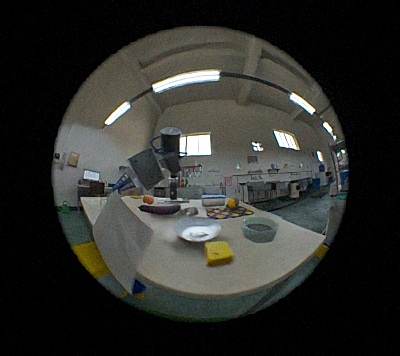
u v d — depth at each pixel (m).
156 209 0.281
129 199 0.495
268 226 0.136
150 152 0.161
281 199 2.127
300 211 0.839
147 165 0.159
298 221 0.606
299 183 1.825
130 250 0.054
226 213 0.309
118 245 0.053
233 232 0.163
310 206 0.726
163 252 0.094
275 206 1.772
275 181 2.562
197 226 0.207
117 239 0.058
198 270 0.062
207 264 0.069
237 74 0.543
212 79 0.680
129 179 0.132
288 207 1.340
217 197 0.467
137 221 0.081
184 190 2.528
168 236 0.150
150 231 0.076
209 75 0.624
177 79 0.666
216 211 0.348
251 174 2.760
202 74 0.610
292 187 1.858
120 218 0.078
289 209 1.204
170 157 0.141
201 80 0.705
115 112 0.825
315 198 0.852
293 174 2.277
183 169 3.122
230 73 0.554
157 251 0.092
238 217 0.256
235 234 0.153
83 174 0.617
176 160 0.152
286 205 1.529
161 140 0.167
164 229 0.181
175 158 0.149
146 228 0.078
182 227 0.188
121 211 0.085
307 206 0.820
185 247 0.117
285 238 0.073
